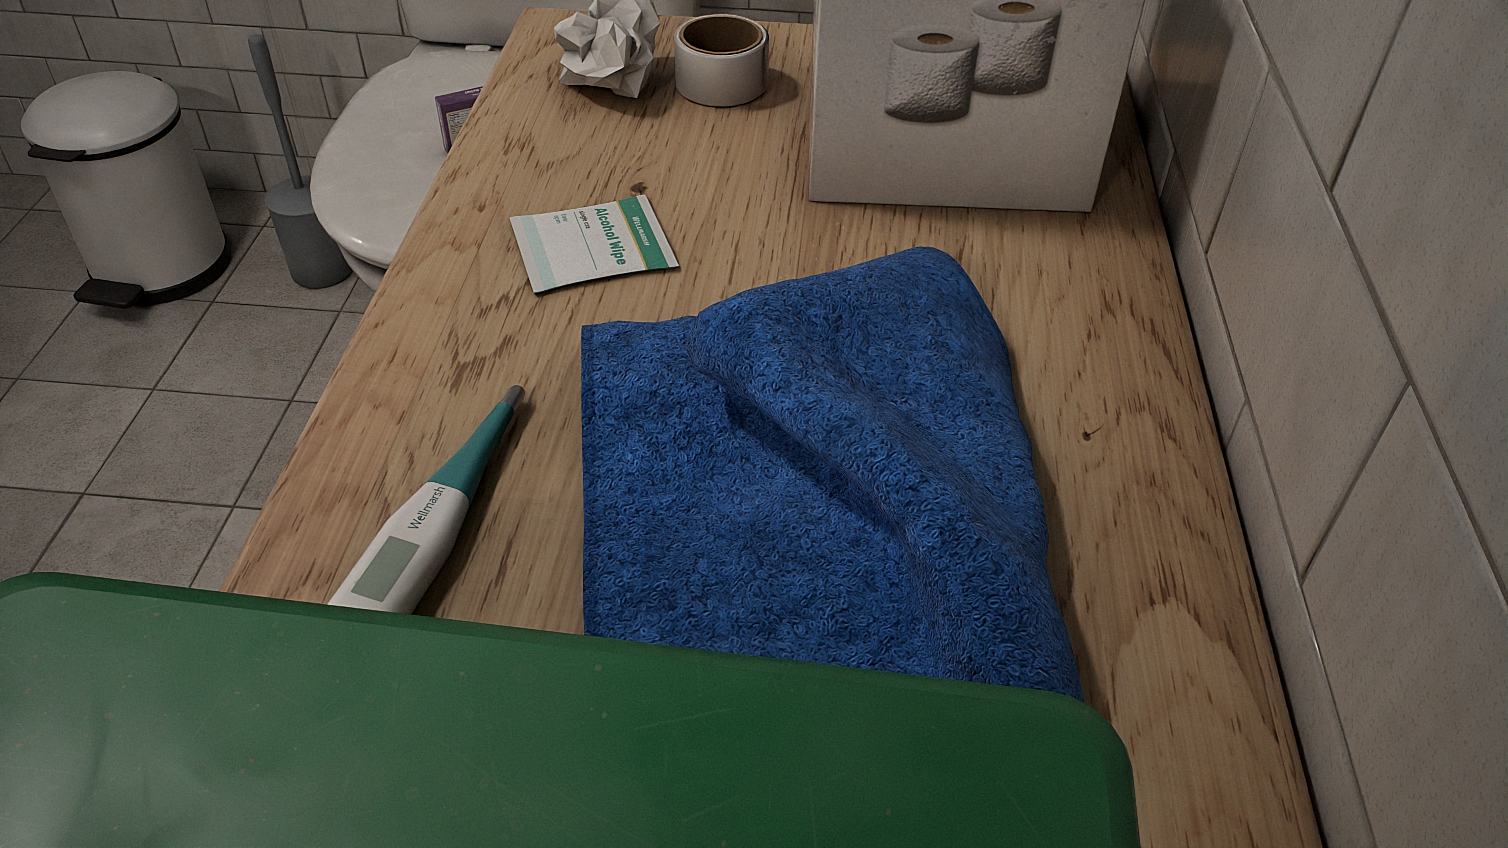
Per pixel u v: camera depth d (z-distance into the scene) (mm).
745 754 192
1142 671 329
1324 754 308
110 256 1798
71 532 1534
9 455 1629
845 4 430
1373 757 281
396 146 1378
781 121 534
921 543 319
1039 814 185
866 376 370
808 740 194
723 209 484
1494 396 243
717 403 385
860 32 437
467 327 429
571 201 486
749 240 469
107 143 1676
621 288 446
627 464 371
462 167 503
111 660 202
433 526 347
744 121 534
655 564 345
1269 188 380
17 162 2095
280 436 1664
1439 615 257
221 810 183
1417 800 260
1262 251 382
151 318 1841
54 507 1564
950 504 316
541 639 207
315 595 342
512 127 526
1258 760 310
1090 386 412
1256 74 400
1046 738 195
